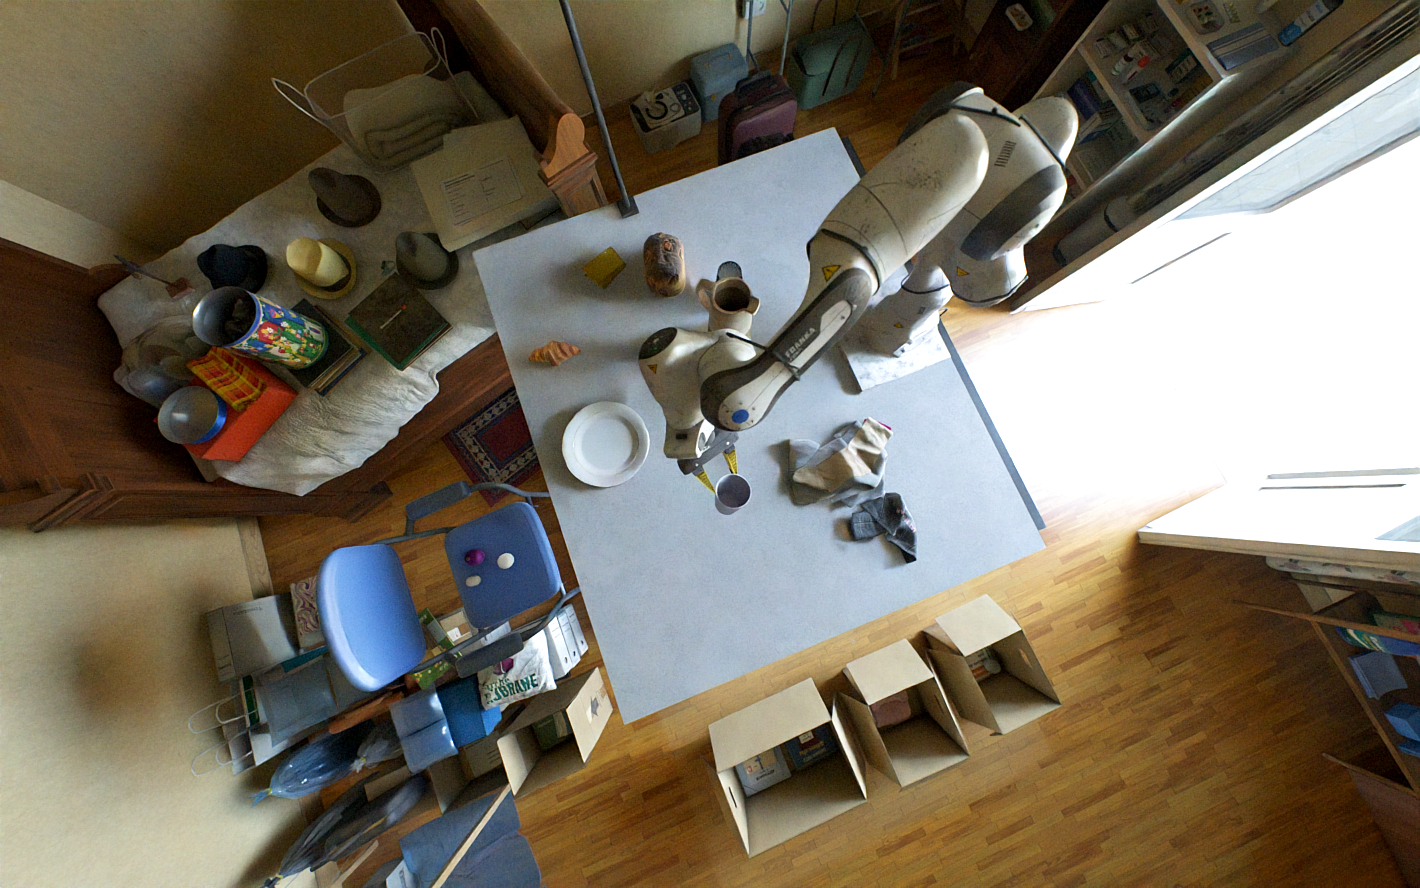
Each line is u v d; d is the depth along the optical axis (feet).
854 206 1.191
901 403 3.231
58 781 3.604
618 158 6.865
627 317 3.356
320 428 4.367
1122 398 6.173
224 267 4.210
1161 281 6.473
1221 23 4.044
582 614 5.712
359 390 4.336
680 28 6.099
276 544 5.880
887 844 5.251
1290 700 5.501
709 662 2.934
